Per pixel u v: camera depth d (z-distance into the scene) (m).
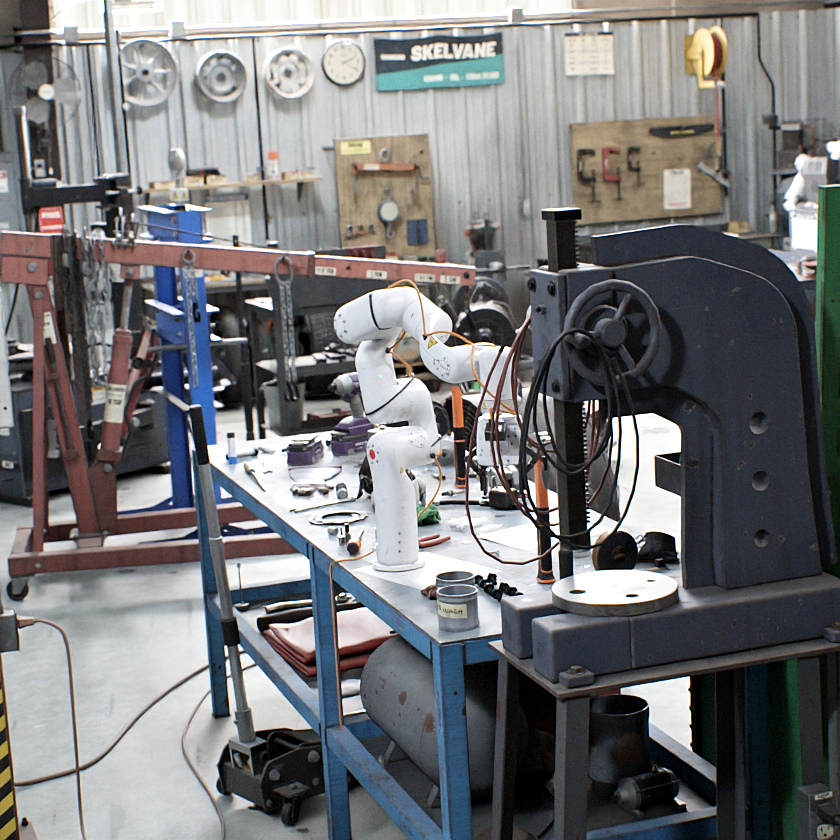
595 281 3.201
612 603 3.267
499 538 4.370
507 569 4.089
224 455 5.636
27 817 5.157
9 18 11.727
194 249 7.624
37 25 11.352
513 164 12.869
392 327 4.074
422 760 3.993
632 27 13.014
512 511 4.656
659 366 3.288
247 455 5.576
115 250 7.572
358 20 12.293
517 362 3.435
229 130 12.160
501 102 12.769
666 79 13.138
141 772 5.460
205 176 11.973
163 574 7.800
